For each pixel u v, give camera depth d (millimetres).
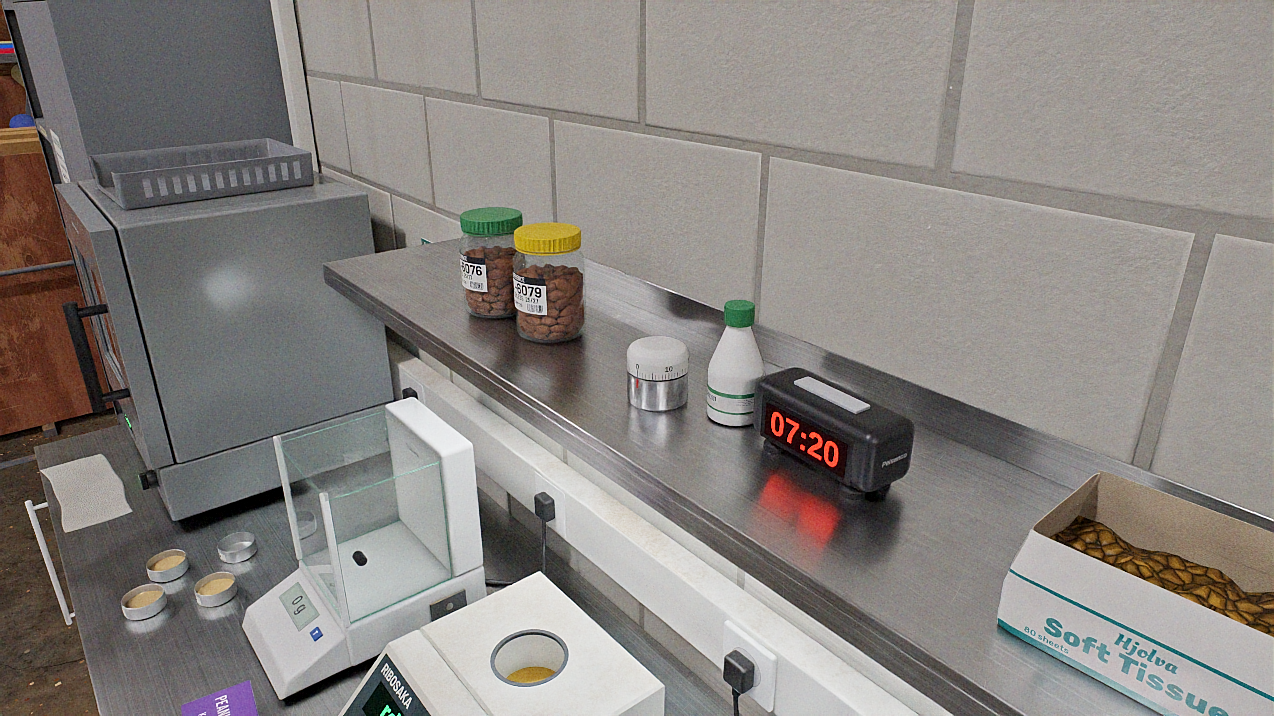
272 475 1634
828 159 801
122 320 1386
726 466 713
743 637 996
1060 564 488
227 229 1443
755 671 992
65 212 1618
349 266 1265
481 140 1329
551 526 1354
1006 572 578
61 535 1531
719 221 940
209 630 1296
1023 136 647
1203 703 442
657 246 1039
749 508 653
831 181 803
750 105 860
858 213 787
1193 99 552
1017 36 632
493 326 1026
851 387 835
